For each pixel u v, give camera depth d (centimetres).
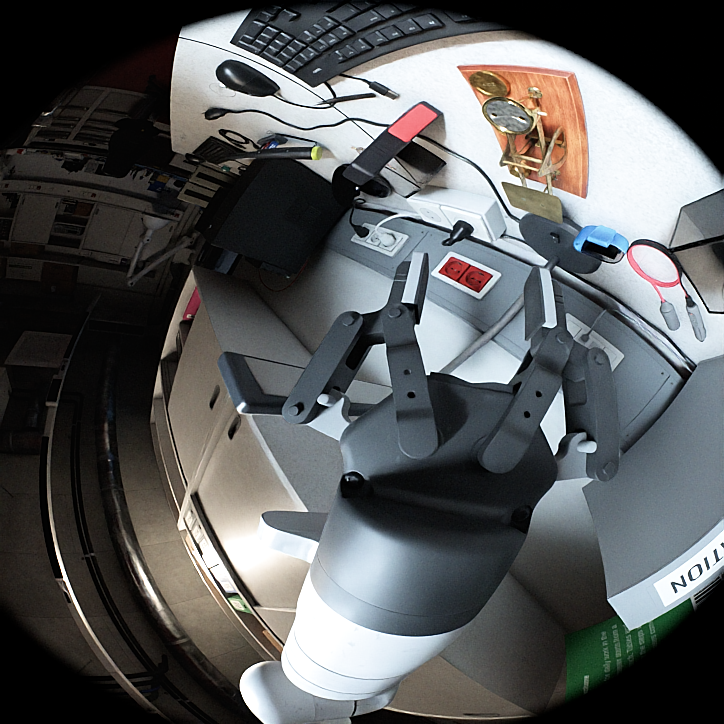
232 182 102.1
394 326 9.5
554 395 6.6
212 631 86.9
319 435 50.6
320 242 78.2
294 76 10.4
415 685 13.1
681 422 12.5
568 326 32.5
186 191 91.9
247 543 52.0
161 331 351.2
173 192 198.6
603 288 26.8
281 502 41.8
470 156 19.4
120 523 114.3
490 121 7.5
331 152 35.8
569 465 6.6
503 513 6.3
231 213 51.4
